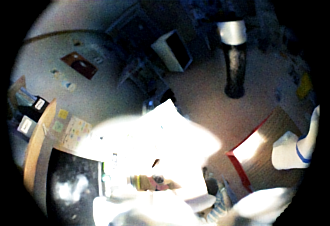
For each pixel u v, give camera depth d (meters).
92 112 0.668
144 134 0.604
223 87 1.114
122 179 0.391
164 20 1.738
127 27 2.707
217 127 0.954
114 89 1.134
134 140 0.517
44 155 0.168
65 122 0.397
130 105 1.291
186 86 1.574
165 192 0.142
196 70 1.611
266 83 0.662
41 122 0.159
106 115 0.807
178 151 0.410
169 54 1.497
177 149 0.419
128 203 0.063
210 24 0.933
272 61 0.599
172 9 1.468
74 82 0.578
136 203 0.060
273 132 0.221
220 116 0.986
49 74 0.319
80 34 0.794
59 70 0.426
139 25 2.778
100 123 0.697
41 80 0.244
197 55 1.825
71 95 0.515
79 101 0.578
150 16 1.809
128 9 1.496
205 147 0.935
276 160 0.143
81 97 0.612
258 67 0.794
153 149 0.450
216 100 1.110
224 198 0.137
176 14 1.608
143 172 0.458
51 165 0.153
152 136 0.554
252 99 0.770
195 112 1.237
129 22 2.480
